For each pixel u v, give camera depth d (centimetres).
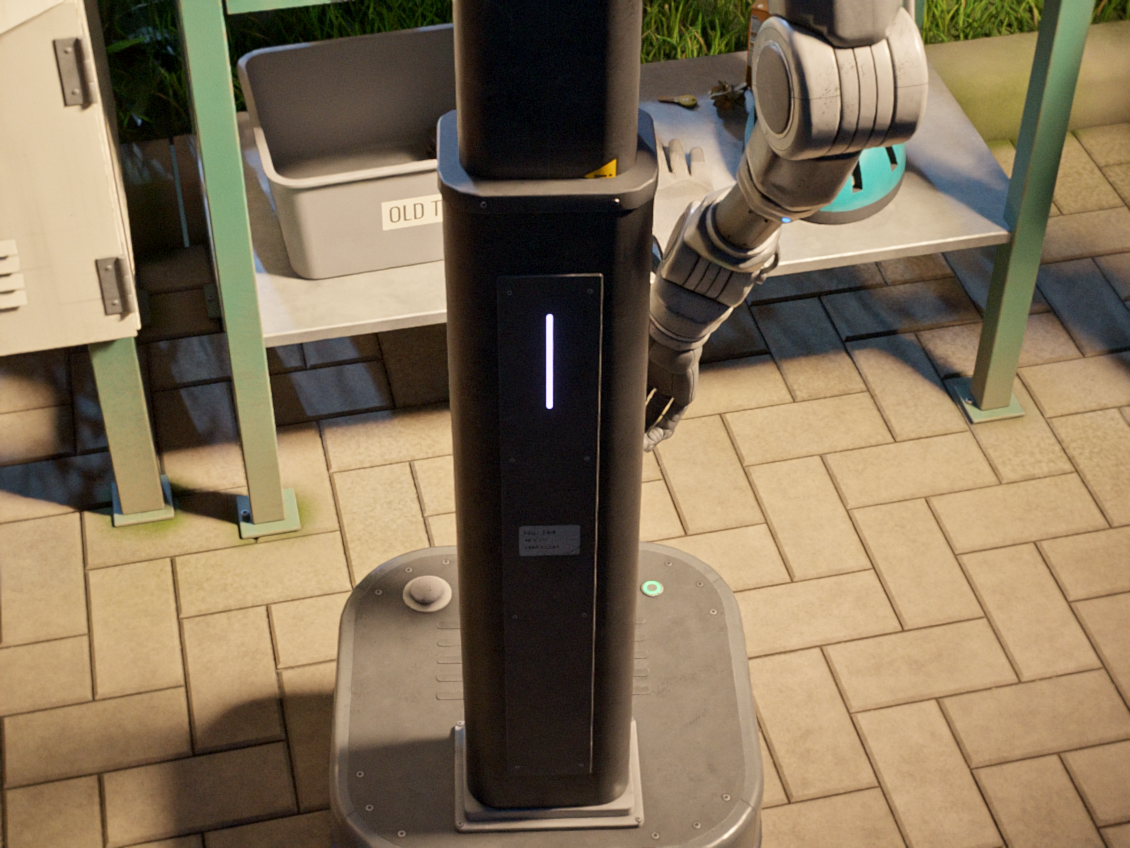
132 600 226.0
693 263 158.4
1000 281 237.5
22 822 203.1
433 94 241.3
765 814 204.3
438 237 224.0
